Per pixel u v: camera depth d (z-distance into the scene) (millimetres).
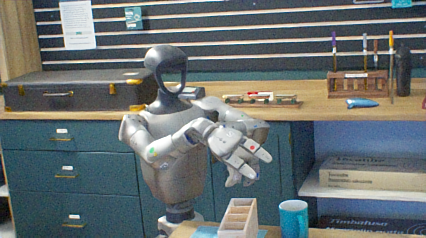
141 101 3205
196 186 2038
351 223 3258
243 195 3093
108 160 3290
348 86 3101
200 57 3520
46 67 3843
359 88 3088
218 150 1599
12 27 3586
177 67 1949
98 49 3697
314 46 3286
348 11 3184
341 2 3184
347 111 2852
